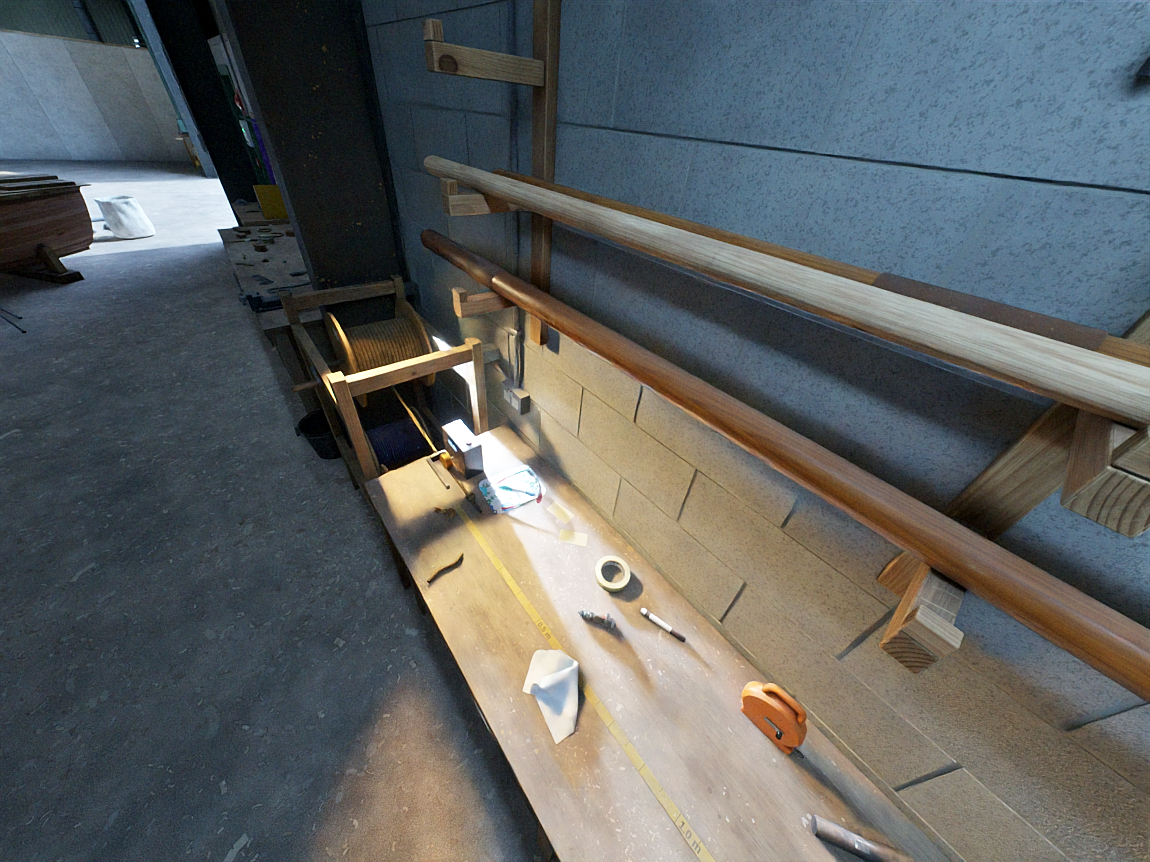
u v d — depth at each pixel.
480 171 0.931
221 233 3.653
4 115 9.364
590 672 1.019
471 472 1.494
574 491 1.500
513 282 1.045
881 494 0.523
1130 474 0.279
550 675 0.983
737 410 0.650
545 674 0.996
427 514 1.366
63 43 9.375
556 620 1.116
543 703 0.956
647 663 1.046
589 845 0.780
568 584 1.203
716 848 0.790
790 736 0.877
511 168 1.131
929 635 0.418
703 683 1.019
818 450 0.579
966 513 0.574
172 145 11.158
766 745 0.928
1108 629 0.401
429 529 1.319
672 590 1.214
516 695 0.967
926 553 0.490
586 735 0.916
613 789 0.846
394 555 1.863
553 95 0.930
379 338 1.668
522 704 0.953
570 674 0.989
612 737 0.916
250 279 2.864
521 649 1.049
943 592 0.482
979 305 0.437
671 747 0.910
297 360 2.535
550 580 1.209
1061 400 0.348
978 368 0.379
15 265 4.398
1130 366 0.319
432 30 0.738
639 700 0.978
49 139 9.892
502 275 1.079
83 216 4.667
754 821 0.825
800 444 0.589
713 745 0.920
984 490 0.550
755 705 0.922
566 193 0.863
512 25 0.951
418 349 1.753
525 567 1.237
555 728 0.920
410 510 1.374
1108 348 0.379
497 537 1.315
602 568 1.254
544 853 1.321
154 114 10.698
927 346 0.399
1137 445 0.272
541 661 1.021
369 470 1.528
